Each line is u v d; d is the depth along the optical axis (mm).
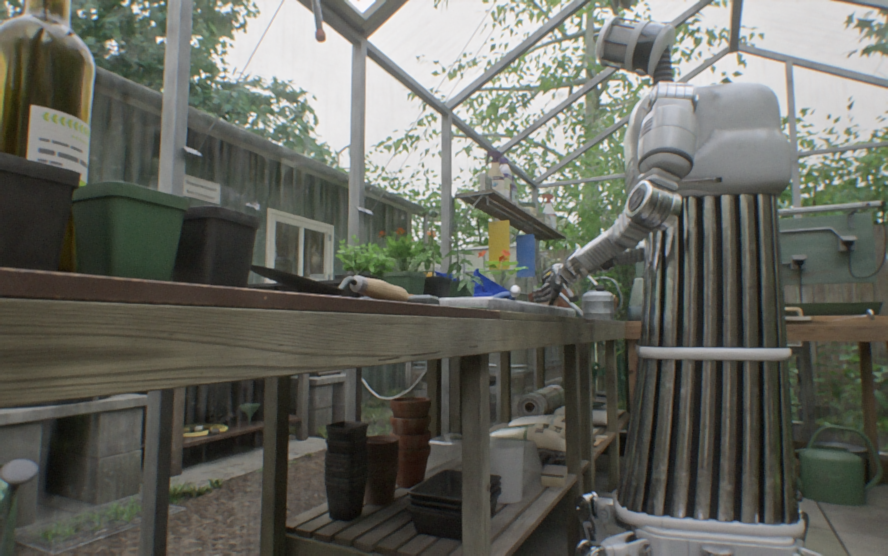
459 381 2190
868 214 2696
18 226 344
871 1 2219
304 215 4447
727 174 1279
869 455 2585
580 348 1978
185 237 486
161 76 8998
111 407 2336
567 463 1763
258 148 3681
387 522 1316
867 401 2606
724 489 1249
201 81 9856
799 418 2803
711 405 1271
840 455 2316
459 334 897
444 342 845
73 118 447
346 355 617
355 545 1198
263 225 4030
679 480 1274
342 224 4909
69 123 444
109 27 8471
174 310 420
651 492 1293
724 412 1263
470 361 1051
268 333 509
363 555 1177
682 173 1163
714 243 1301
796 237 2828
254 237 527
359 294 1043
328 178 4366
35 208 352
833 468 2305
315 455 3181
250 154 3942
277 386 1272
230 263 497
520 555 1774
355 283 728
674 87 1221
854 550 1815
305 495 2412
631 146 1404
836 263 2740
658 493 1286
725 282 1288
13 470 1559
